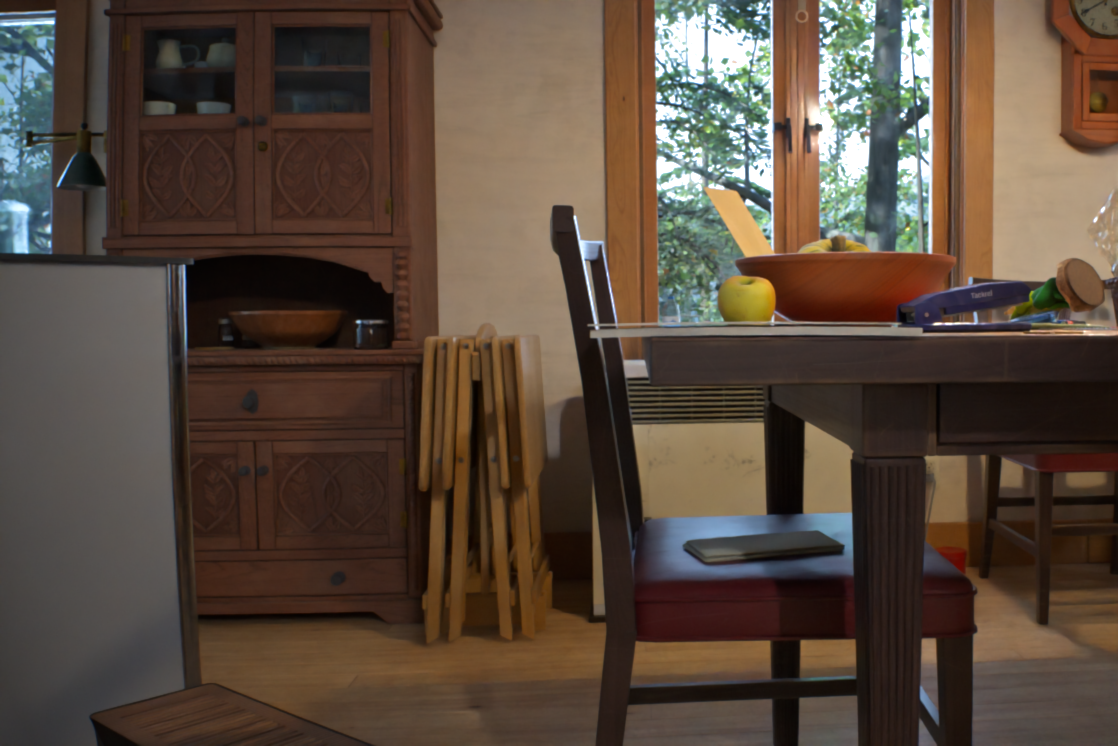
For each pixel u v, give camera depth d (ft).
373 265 8.670
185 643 5.574
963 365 2.968
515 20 9.904
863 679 3.395
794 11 10.549
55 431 5.035
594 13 9.981
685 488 8.736
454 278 9.952
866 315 4.390
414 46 8.900
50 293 4.999
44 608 4.988
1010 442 3.369
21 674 4.890
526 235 10.007
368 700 6.888
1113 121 10.287
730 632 4.009
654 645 8.055
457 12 9.843
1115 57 10.245
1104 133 10.254
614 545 3.968
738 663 7.618
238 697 4.057
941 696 4.116
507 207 9.976
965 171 10.397
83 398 5.146
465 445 8.059
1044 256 10.577
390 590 8.678
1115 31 10.272
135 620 5.369
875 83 20.698
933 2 10.754
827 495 8.872
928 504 10.565
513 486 8.120
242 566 8.537
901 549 3.325
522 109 9.949
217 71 8.563
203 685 4.181
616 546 3.969
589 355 3.873
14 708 4.859
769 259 4.300
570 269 3.821
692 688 5.383
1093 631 8.361
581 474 10.169
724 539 4.585
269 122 8.519
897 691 3.355
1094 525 8.582
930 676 7.321
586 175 10.042
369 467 8.634
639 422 8.669
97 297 5.191
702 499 8.756
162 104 8.630
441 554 8.065
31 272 4.921
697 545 4.479
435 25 9.599
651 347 2.873
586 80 10.002
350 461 8.616
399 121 8.625
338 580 8.514
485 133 9.922
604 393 3.897
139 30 8.362
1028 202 10.533
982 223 10.434
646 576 4.111
